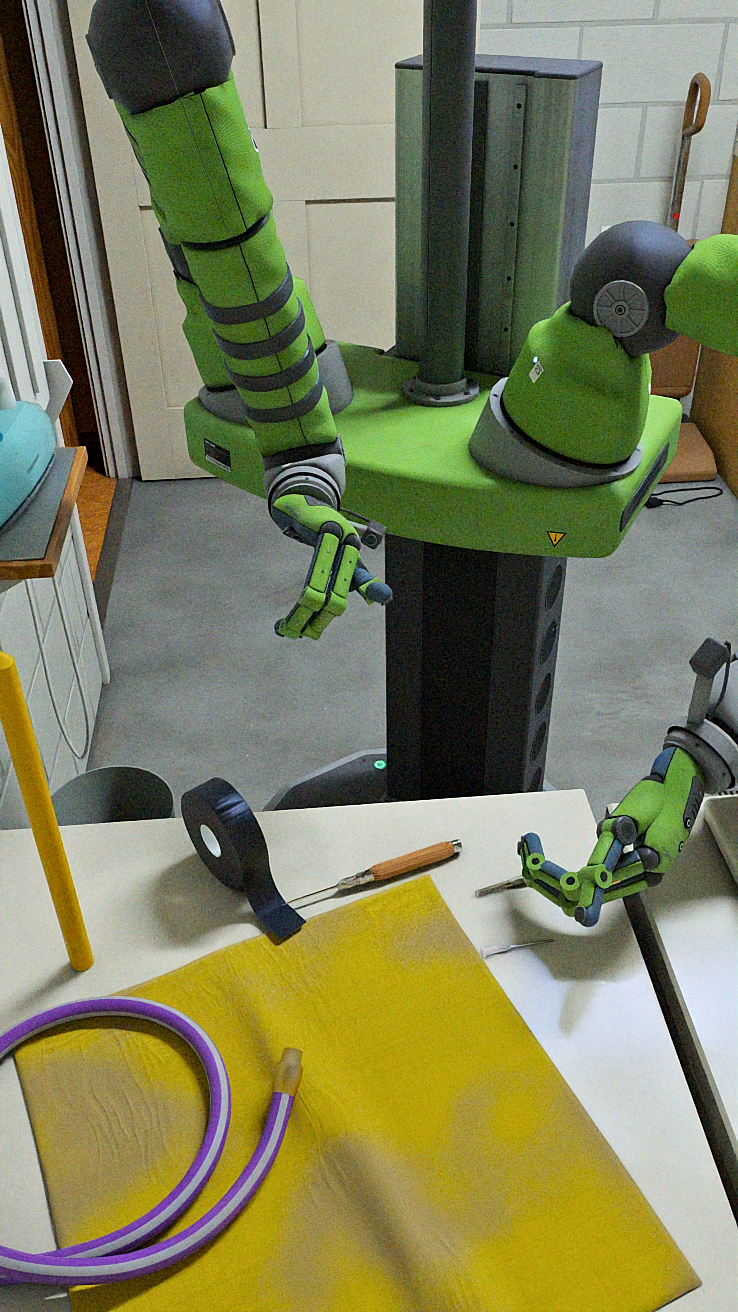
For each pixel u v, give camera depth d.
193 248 0.850
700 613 2.768
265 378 0.932
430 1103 0.699
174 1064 0.723
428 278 1.180
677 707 2.464
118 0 0.749
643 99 3.022
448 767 1.733
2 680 0.628
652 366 3.274
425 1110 0.695
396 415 1.223
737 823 0.868
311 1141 0.672
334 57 2.750
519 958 0.791
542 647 1.554
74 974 0.784
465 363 1.336
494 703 1.614
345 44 2.735
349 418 1.218
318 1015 0.753
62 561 2.208
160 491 3.338
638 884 0.786
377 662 2.615
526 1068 0.718
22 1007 0.762
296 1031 0.737
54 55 2.709
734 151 3.112
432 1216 0.638
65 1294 0.609
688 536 3.081
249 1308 0.601
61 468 1.422
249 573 2.948
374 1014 0.753
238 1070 0.719
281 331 0.907
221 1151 0.667
